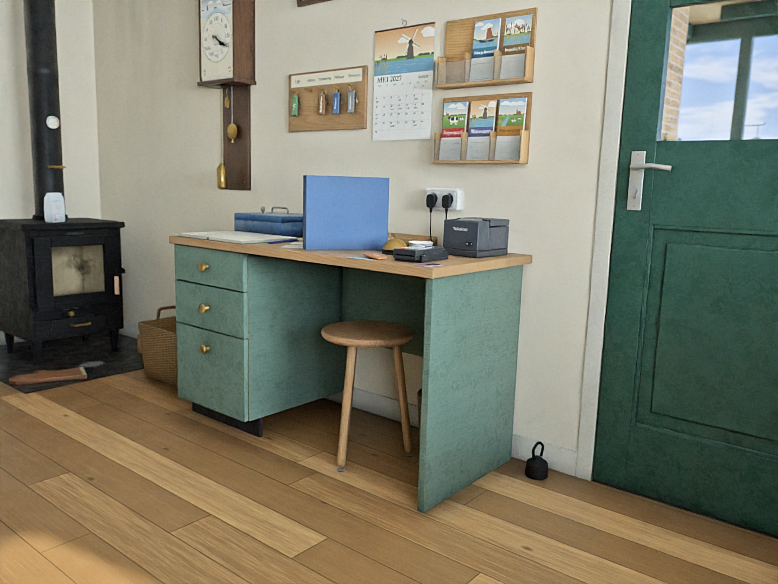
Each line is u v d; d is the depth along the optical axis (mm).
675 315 2013
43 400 2887
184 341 2666
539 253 2276
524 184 2284
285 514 1958
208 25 3092
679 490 2060
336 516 1955
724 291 1919
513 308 2270
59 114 3530
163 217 3716
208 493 2075
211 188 3408
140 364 3477
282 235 2663
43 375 3164
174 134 3564
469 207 2435
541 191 2247
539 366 2322
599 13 2060
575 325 2220
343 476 2224
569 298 2224
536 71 2212
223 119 3258
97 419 2680
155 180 3727
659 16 1950
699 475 2017
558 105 2176
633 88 2019
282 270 2520
